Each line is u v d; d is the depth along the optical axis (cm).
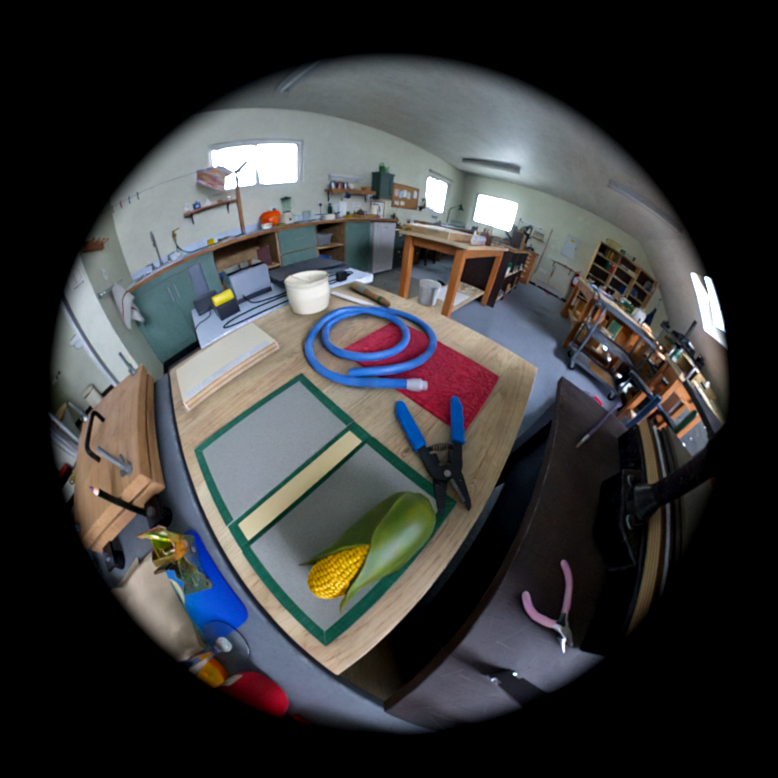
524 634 9.1
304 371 33.9
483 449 26.7
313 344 39.1
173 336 121.5
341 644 10.4
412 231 128.7
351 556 12.9
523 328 222.7
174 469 19.1
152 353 105.2
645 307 209.6
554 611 10.1
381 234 243.9
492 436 28.2
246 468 21.6
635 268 198.1
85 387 65.0
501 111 57.5
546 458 24.9
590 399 33.2
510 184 292.5
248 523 17.5
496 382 36.1
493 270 209.5
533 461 36.9
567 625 7.8
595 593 9.8
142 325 89.5
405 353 38.4
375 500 21.3
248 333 38.0
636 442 19.8
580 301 261.7
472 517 20.5
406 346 40.0
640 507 10.9
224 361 31.7
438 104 73.8
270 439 24.8
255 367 33.8
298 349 37.8
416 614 23.5
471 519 20.4
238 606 10.7
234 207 129.4
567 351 204.6
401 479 23.2
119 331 55.6
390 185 234.0
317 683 6.4
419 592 14.9
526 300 310.7
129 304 58.7
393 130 152.3
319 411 28.5
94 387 74.9
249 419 26.3
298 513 19.3
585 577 11.8
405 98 69.7
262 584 13.4
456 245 115.5
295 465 22.9
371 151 179.4
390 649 19.7
